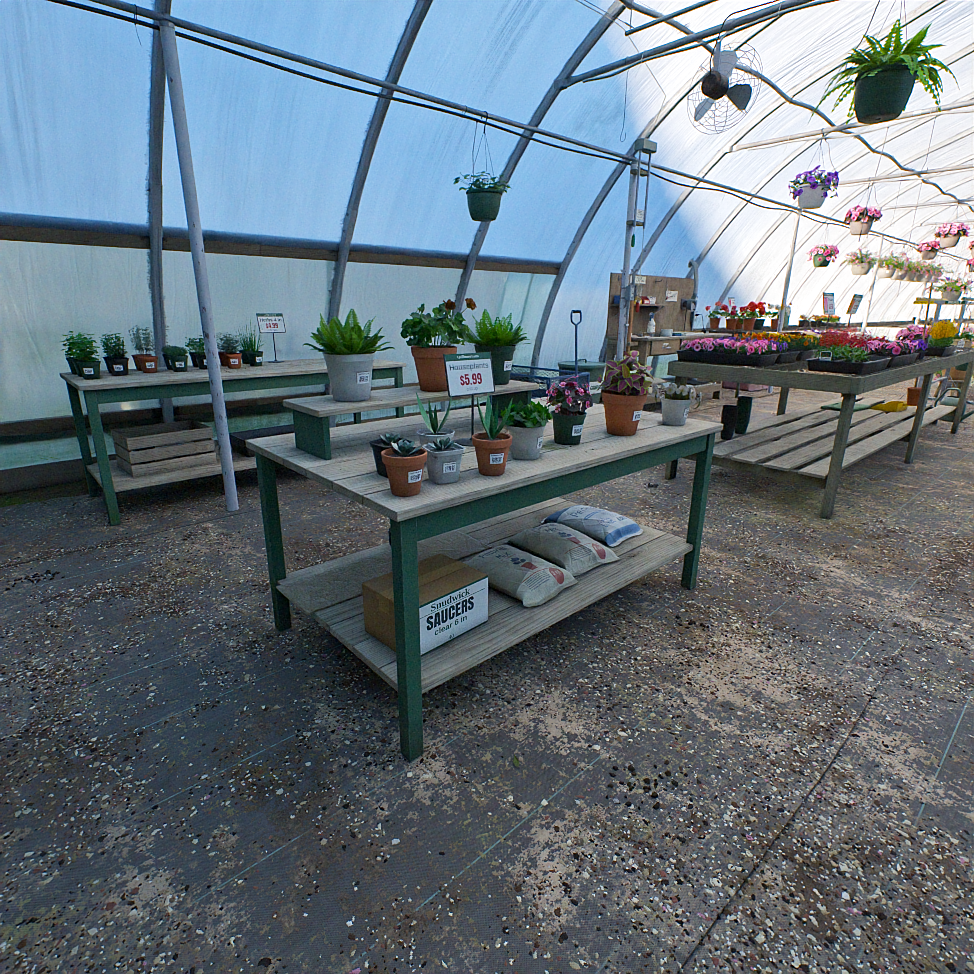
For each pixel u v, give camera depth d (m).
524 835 1.264
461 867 1.191
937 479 3.948
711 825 1.292
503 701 1.692
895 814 1.326
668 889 1.148
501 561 1.983
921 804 1.354
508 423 1.612
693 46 3.178
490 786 1.392
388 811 1.321
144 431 3.406
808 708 1.673
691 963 1.022
